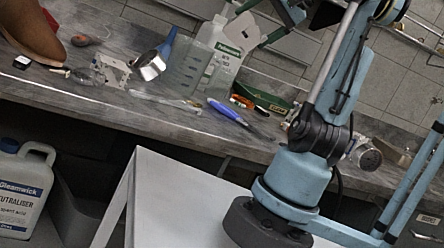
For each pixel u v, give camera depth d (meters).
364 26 0.961
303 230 0.990
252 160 1.427
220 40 1.785
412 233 1.876
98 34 1.751
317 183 0.967
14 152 1.306
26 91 1.095
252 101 1.912
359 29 0.965
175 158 1.615
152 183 1.056
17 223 1.340
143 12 1.804
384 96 2.452
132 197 0.991
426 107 2.606
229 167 2.233
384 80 2.411
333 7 2.049
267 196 0.973
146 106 1.304
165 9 1.832
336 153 0.964
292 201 0.969
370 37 2.274
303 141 0.953
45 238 1.425
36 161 1.340
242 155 1.405
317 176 0.962
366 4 0.958
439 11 2.384
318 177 0.963
